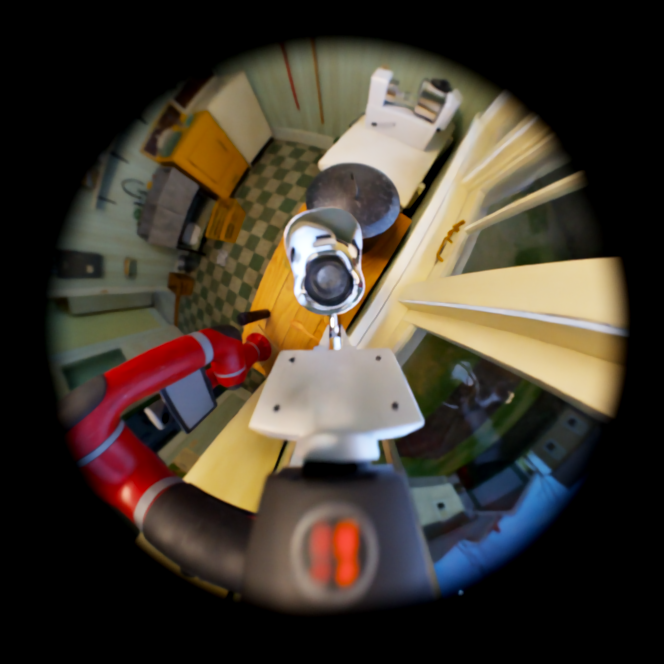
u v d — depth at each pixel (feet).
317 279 1.134
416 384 5.785
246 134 1.906
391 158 1.334
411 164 1.331
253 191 3.752
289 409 0.270
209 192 2.981
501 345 0.341
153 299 5.407
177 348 0.584
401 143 1.182
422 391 5.830
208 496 0.226
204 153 1.504
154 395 2.949
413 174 1.401
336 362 0.406
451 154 1.255
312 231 0.424
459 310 0.552
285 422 0.242
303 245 0.452
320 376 0.359
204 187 2.576
